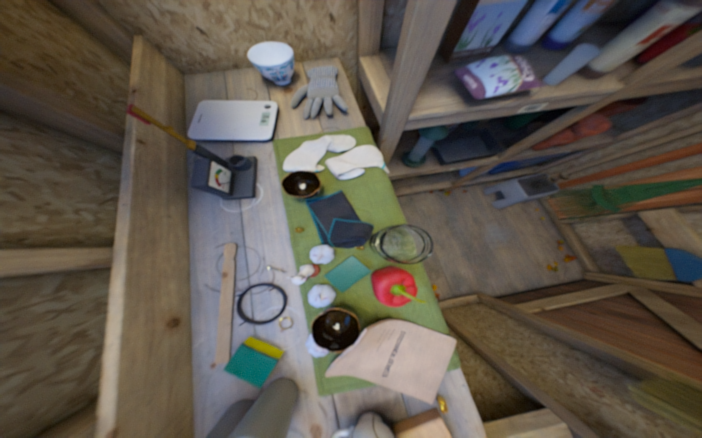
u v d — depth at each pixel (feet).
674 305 2.316
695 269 2.301
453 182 3.694
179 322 0.856
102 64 1.051
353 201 1.091
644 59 1.370
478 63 1.178
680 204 2.417
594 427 1.198
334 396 0.816
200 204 1.088
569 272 3.613
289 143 1.214
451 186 3.761
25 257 0.540
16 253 0.528
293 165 1.111
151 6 1.020
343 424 0.787
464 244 3.771
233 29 1.183
